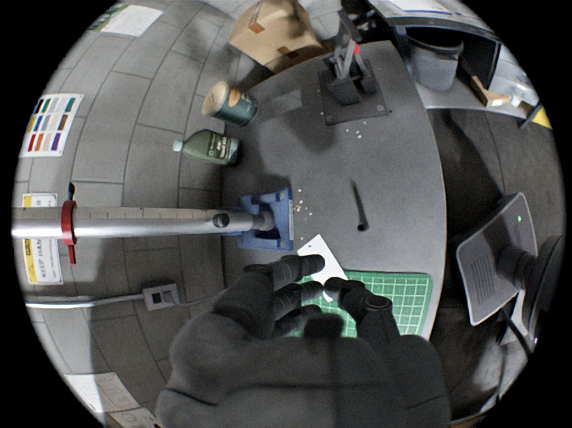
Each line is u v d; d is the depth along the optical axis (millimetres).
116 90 270
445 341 734
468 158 711
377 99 326
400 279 323
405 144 314
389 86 315
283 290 198
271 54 612
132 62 273
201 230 317
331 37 843
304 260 208
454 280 781
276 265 177
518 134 331
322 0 473
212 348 52
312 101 439
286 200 462
